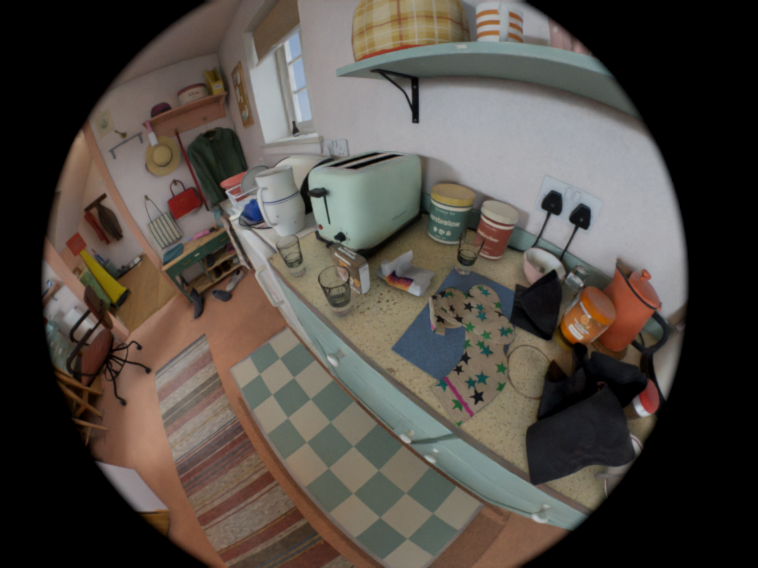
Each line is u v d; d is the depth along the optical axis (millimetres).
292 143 882
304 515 573
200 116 1115
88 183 1302
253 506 572
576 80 108
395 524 534
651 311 133
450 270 416
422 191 599
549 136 255
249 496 610
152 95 685
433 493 627
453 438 251
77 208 1226
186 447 742
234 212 980
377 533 505
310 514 580
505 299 343
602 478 78
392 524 535
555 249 365
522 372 244
